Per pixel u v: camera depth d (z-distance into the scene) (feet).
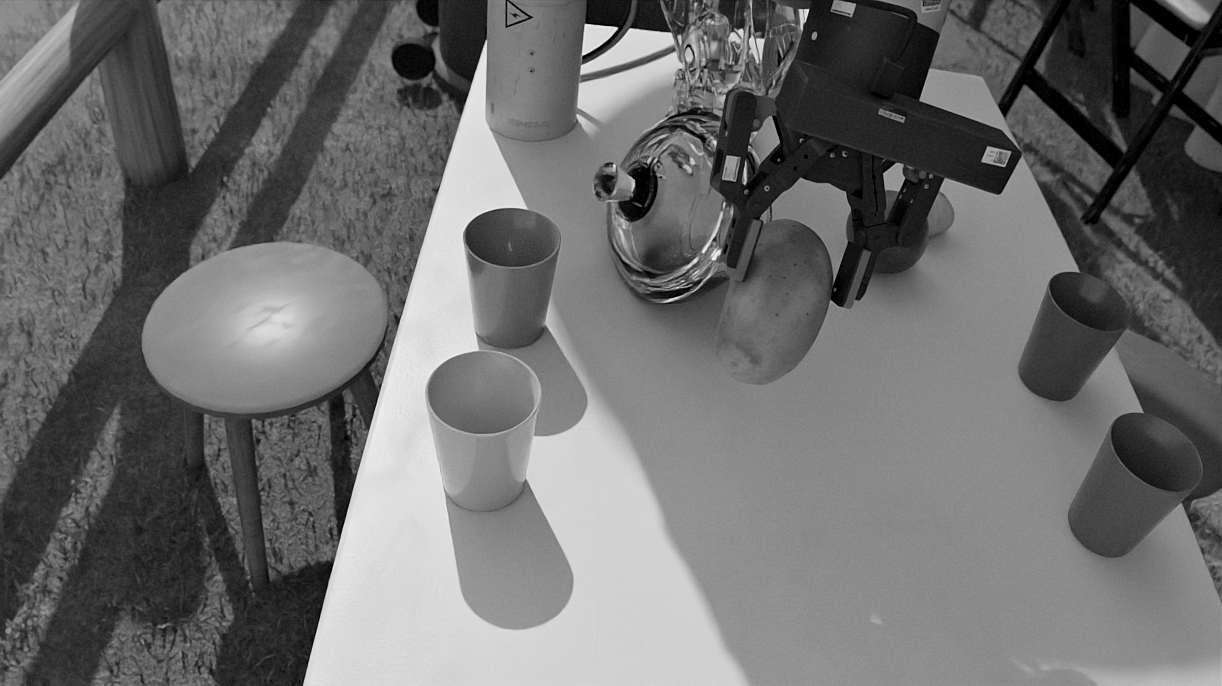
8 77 4.104
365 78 6.547
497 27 2.814
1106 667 1.875
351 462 4.275
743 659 1.833
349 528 1.956
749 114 1.713
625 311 2.514
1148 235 6.299
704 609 1.906
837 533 2.071
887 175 3.122
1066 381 2.367
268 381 3.238
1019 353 2.556
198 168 5.711
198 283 3.550
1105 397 2.466
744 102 1.699
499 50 2.857
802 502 2.124
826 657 1.851
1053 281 2.361
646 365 2.381
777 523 2.076
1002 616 1.950
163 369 3.224
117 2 4.718
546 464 2.131
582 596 1.901
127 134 5.318
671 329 2.482
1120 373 2.542
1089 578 2.037
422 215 5.596
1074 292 2.415
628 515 2.054
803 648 1.861
